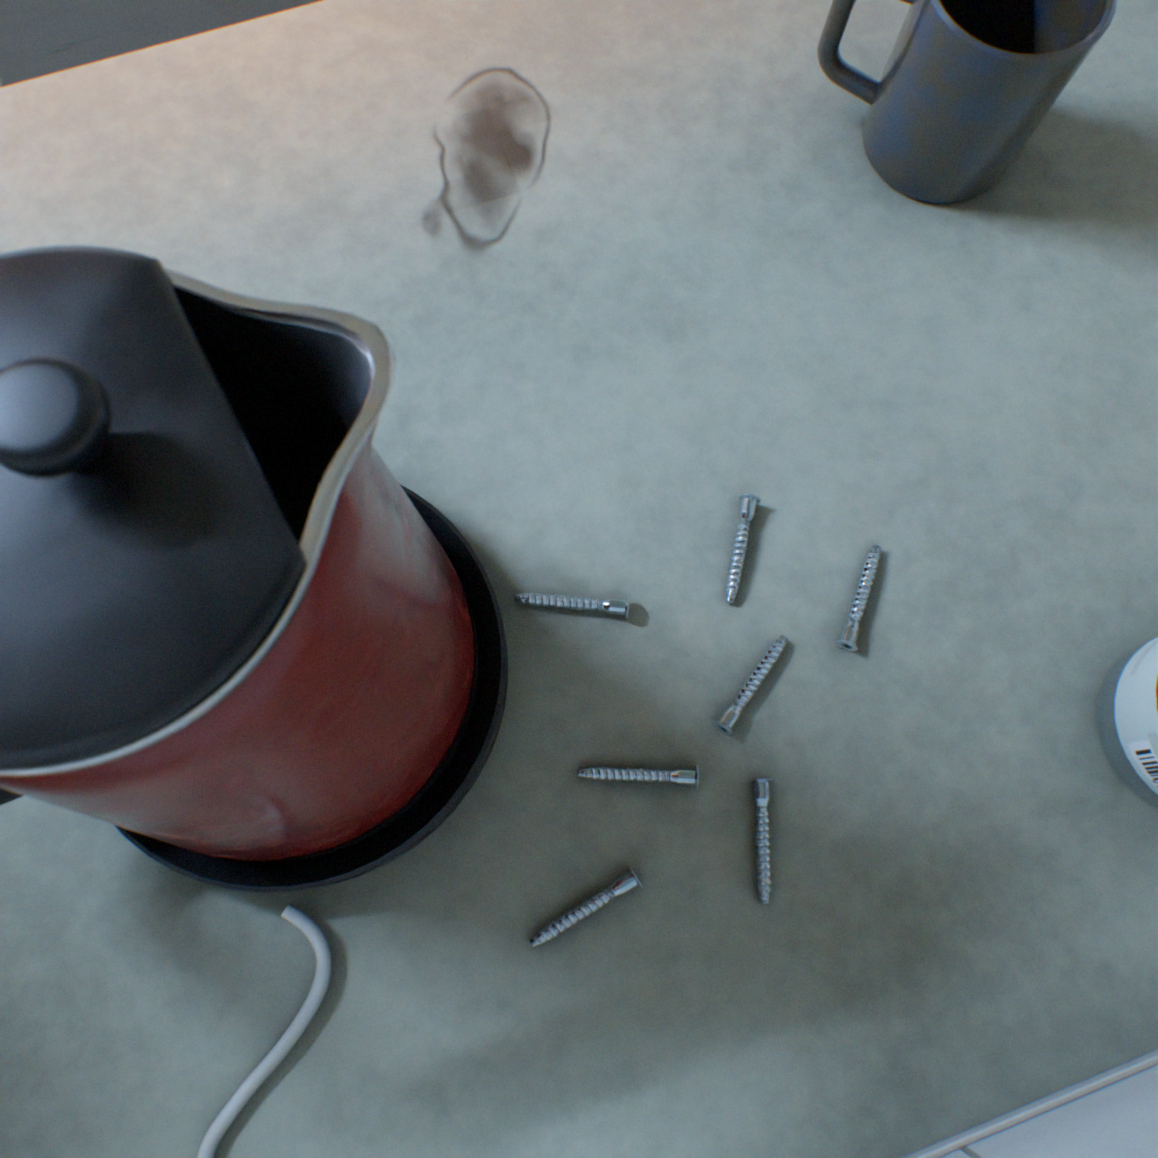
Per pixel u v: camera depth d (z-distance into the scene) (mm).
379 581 241
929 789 395
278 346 229
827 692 406
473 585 397
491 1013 370
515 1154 357
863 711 404
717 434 437
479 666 393
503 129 480
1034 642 412
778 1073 366
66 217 464
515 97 486
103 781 202
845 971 376
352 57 492
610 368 446
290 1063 365
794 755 398
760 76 492
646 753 398
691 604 415
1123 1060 368
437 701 321
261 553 190
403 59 492
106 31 1037
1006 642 412
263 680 202
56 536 186
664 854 387
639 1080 364
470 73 490
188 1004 370
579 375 444
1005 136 425
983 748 400
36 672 181
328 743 253
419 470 431
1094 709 405
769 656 403
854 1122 361
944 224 469
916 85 419
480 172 473
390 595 251
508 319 452
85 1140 357
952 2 439
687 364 447
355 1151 357
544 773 395
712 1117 361
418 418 438
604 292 456
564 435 436
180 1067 364
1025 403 443
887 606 416
